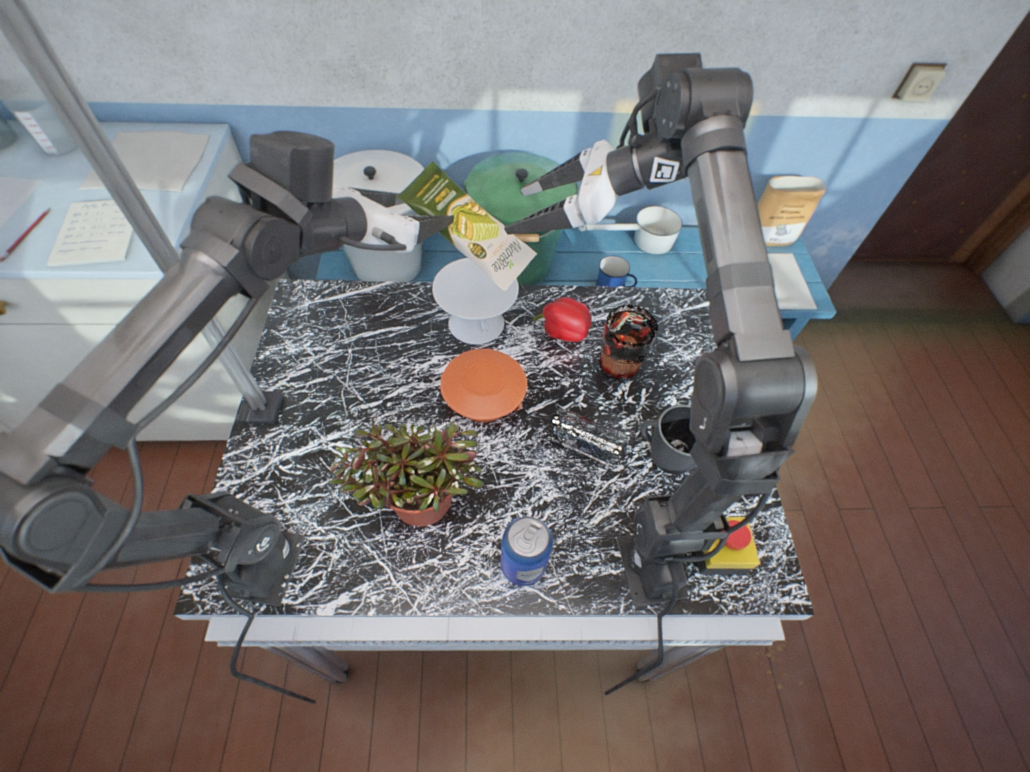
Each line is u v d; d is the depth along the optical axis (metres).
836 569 1.683
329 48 1.328
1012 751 1.435
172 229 1.237
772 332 0.466
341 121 1.479
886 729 1.452
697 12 1.290
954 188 2.124
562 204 0.637
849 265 2.440
